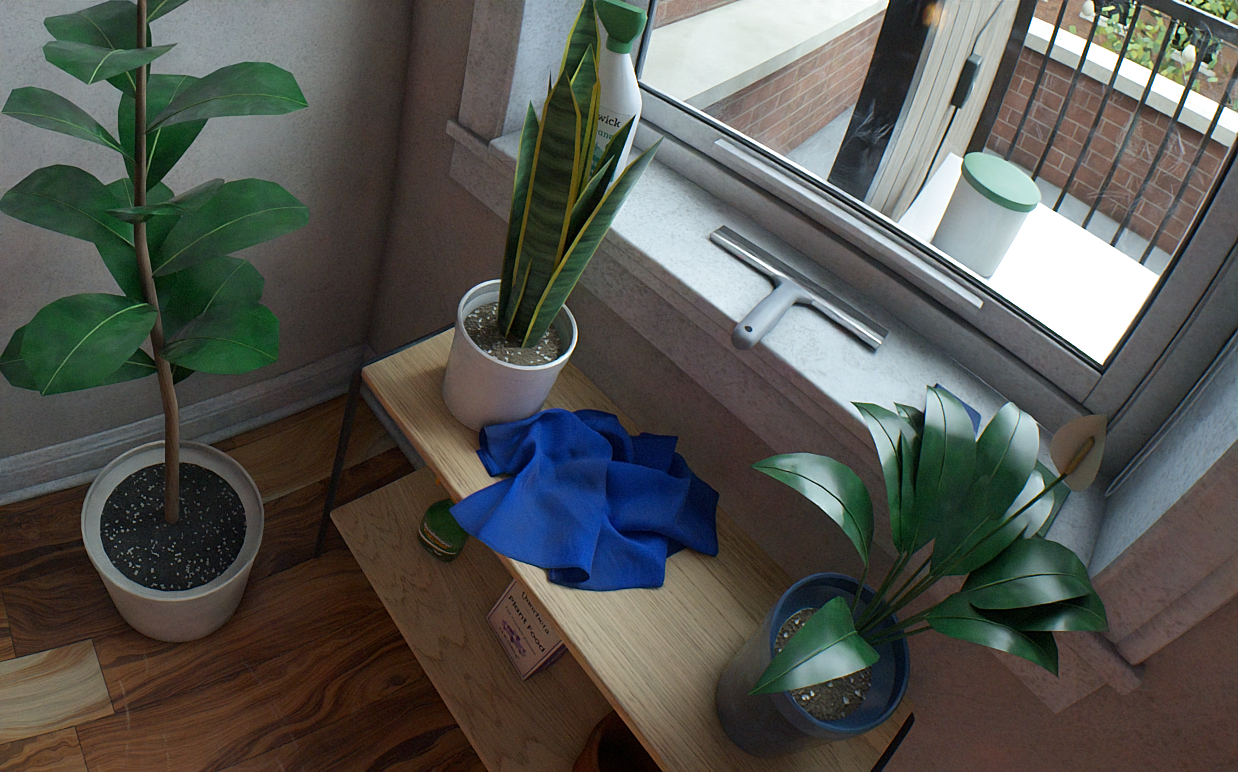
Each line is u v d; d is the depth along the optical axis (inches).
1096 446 5.25
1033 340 12.44
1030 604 5.91
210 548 36.72
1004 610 6.59
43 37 36.45
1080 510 7.62
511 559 22.21
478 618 30.85
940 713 8.85
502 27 35.35
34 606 40.79
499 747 23.44
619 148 23.98
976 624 7.01
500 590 32.15
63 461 49.60
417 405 30.51
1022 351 12.85
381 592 33.72
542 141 23.07
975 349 14.84
